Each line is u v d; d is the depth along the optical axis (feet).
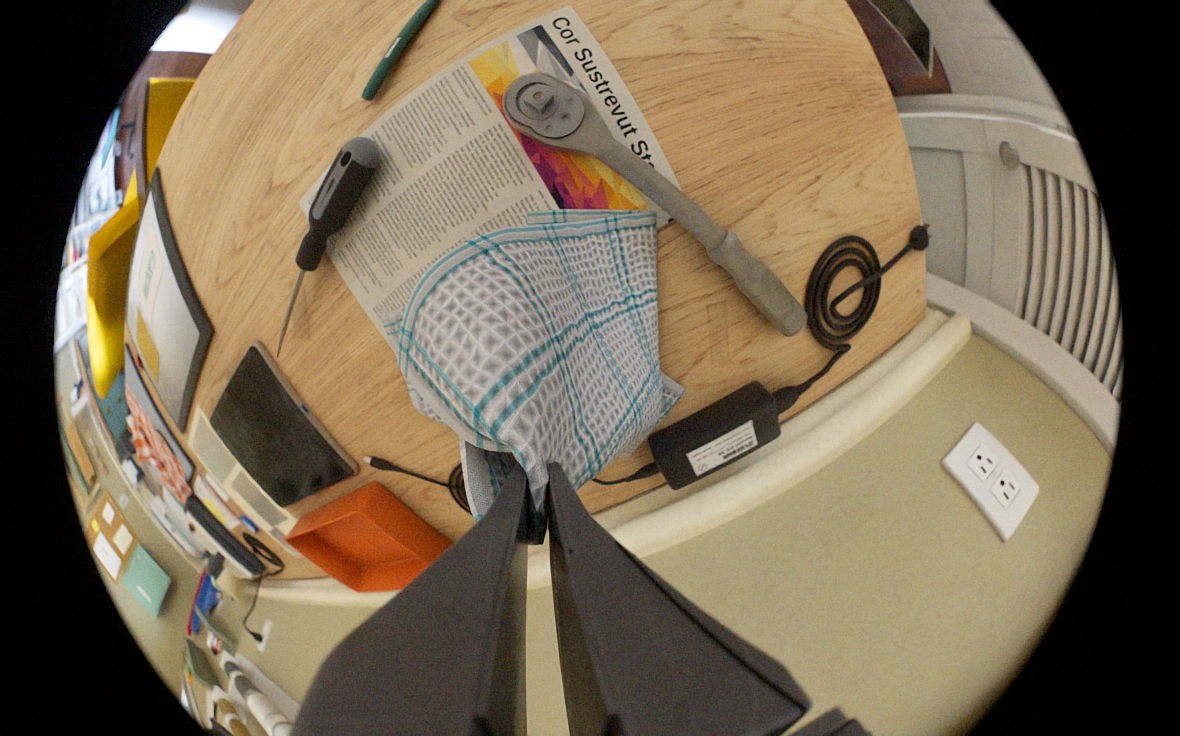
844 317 0.774
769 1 0.383
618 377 0.520
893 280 0.747
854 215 0.654
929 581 0.349
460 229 0.628
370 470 0.914
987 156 0.394
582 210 0.625
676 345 0.790
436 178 0.572
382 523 0.841
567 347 0.402
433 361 0.301
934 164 0.746
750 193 0.632
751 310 0.763
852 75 0.461
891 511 0.572
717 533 0.868
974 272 0.731
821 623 0.476
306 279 0.624
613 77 0.507
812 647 0.438
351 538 1.094
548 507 0.276
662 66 0.497
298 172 0.500
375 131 0.500
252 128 0.395
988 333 0.591
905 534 0.495
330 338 0.702
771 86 0.509
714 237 0.606
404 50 0.420
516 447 0.249
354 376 0.757
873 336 0.834
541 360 0.323
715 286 0.729
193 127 0.279
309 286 0.633
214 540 1.072
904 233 0.675
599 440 0.408
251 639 1.015
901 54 1.276
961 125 0.451
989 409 0.483
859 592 0.474
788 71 0.484
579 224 0.560
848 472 0.756
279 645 0.962
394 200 0.579
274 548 1.254
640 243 0.632
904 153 0.553
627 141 0.574
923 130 0.692
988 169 0.423
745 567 0.729
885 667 0.266
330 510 0.905
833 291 0.753
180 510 1.218
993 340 0.568
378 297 0.671
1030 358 0.365
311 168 0.505
